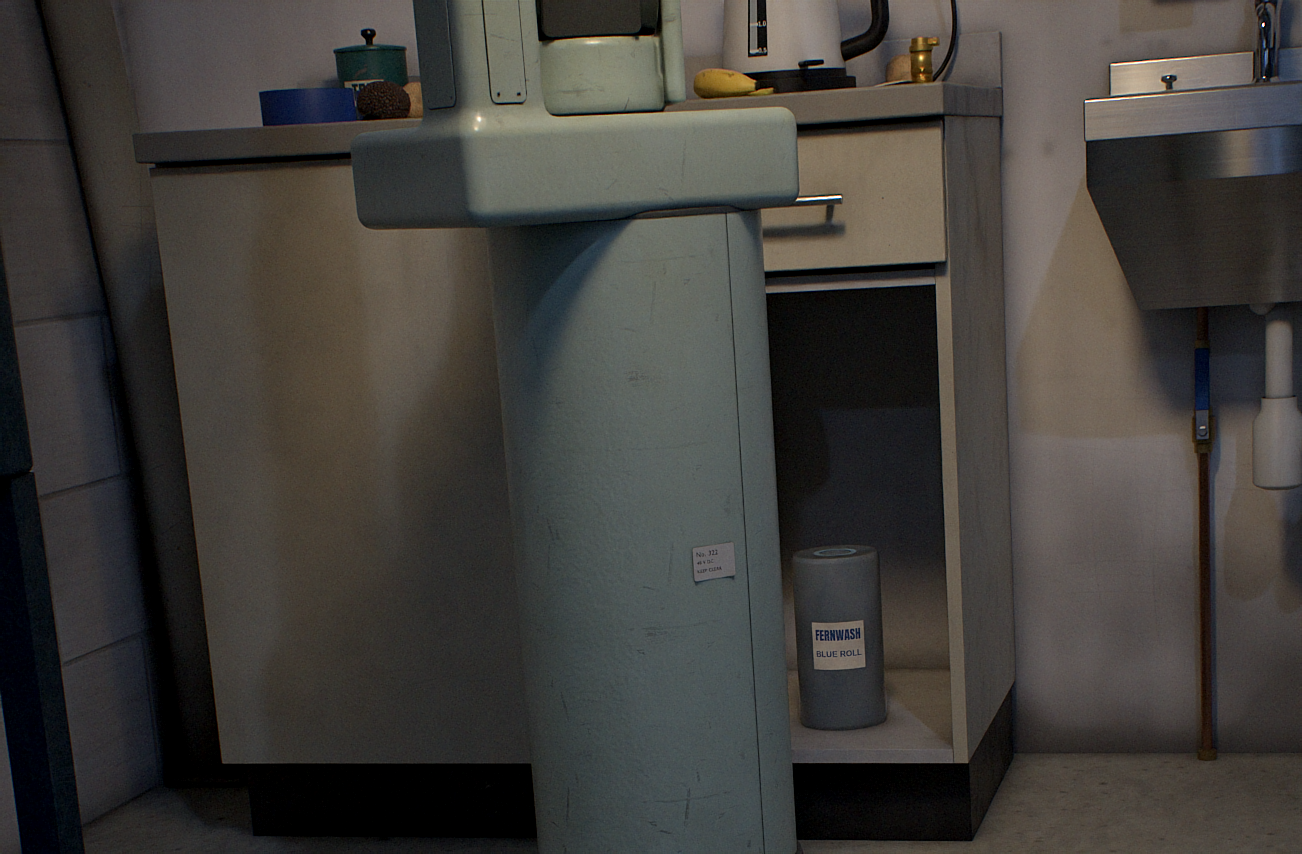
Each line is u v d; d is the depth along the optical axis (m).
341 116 2.997
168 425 3.350
